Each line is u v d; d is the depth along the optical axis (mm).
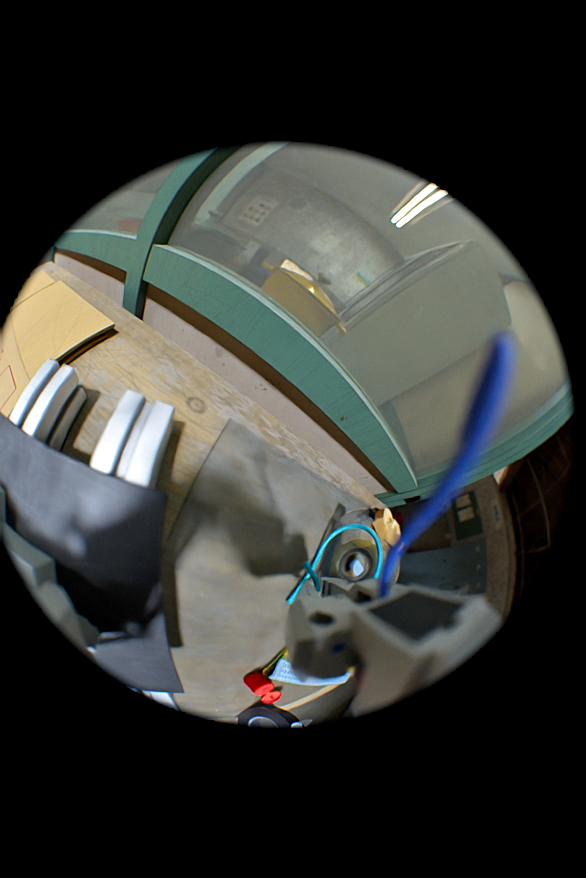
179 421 133
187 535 98
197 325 178
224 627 67
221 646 51
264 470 172
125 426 68
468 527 1180
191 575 82
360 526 154
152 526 55
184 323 177
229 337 187
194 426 141
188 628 51
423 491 314
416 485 308
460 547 982
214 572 94
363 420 217
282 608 104
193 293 130
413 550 1840
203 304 141
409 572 1412
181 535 95
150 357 131
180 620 53
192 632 50
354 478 373
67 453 53
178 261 93
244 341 174
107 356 95
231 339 189
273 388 237
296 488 189
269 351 178
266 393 247
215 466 139
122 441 65
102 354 90
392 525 241
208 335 188
